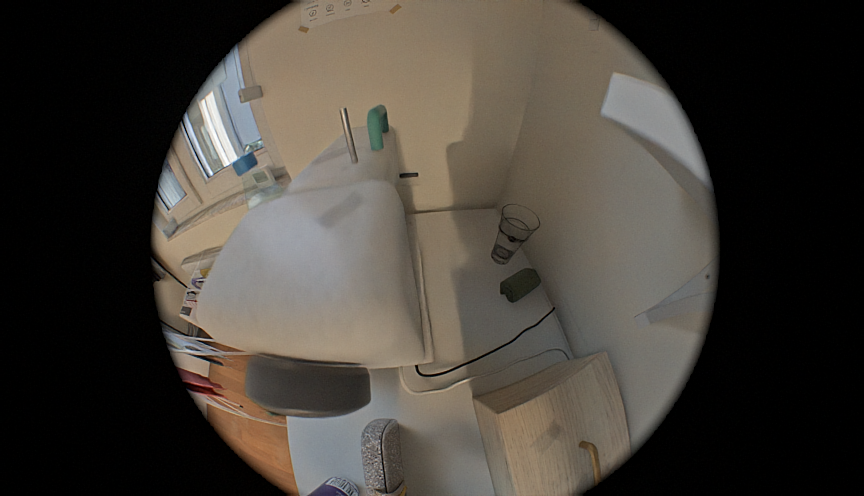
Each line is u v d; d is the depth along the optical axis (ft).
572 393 0.414
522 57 0.736
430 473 0.436
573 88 0.591
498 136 1.309
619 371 0.502
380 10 0.404
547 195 1.136
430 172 1.520
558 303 1.117
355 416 0.628
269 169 1.125
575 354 0.890
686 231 0.224
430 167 1.479
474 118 1.165
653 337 0.352
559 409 0.384
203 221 1.024
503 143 1.367
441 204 1.850
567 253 1.013
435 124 1.174
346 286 0.167
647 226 0.430
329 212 0.251
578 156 0.771
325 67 0.641
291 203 0.274
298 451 0.379
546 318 1.039
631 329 0.498
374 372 0.812
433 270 1.295
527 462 0.264
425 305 1.022
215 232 1.252
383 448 0.378
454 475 0.425
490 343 0.946
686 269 0.227
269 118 0.749
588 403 0.367
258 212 0.260
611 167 0.571
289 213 0.252
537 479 0.200
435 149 1.348
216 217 1.120
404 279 0.236
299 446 0.406
